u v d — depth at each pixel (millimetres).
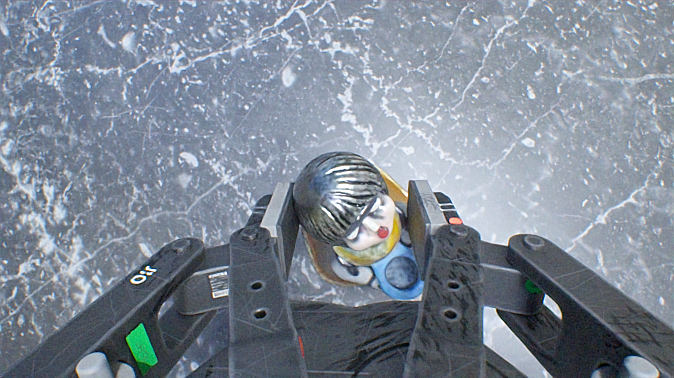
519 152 226
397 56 241
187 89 250
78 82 257
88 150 250
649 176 218
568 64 231
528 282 100
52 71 260
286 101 243
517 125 228
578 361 84
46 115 256
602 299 82
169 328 106
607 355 76
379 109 237
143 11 261
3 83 262
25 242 245
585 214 218
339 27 247
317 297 224
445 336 68
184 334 104
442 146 231
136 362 87
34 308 238
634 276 211
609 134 223
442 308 75
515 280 101
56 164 250
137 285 93
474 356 61
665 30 229
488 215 223
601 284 87
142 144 247
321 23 248
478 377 58
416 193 135
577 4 236
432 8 243
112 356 80
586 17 234
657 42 228
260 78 247
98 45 260
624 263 213
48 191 248
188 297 107
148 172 244
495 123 230
